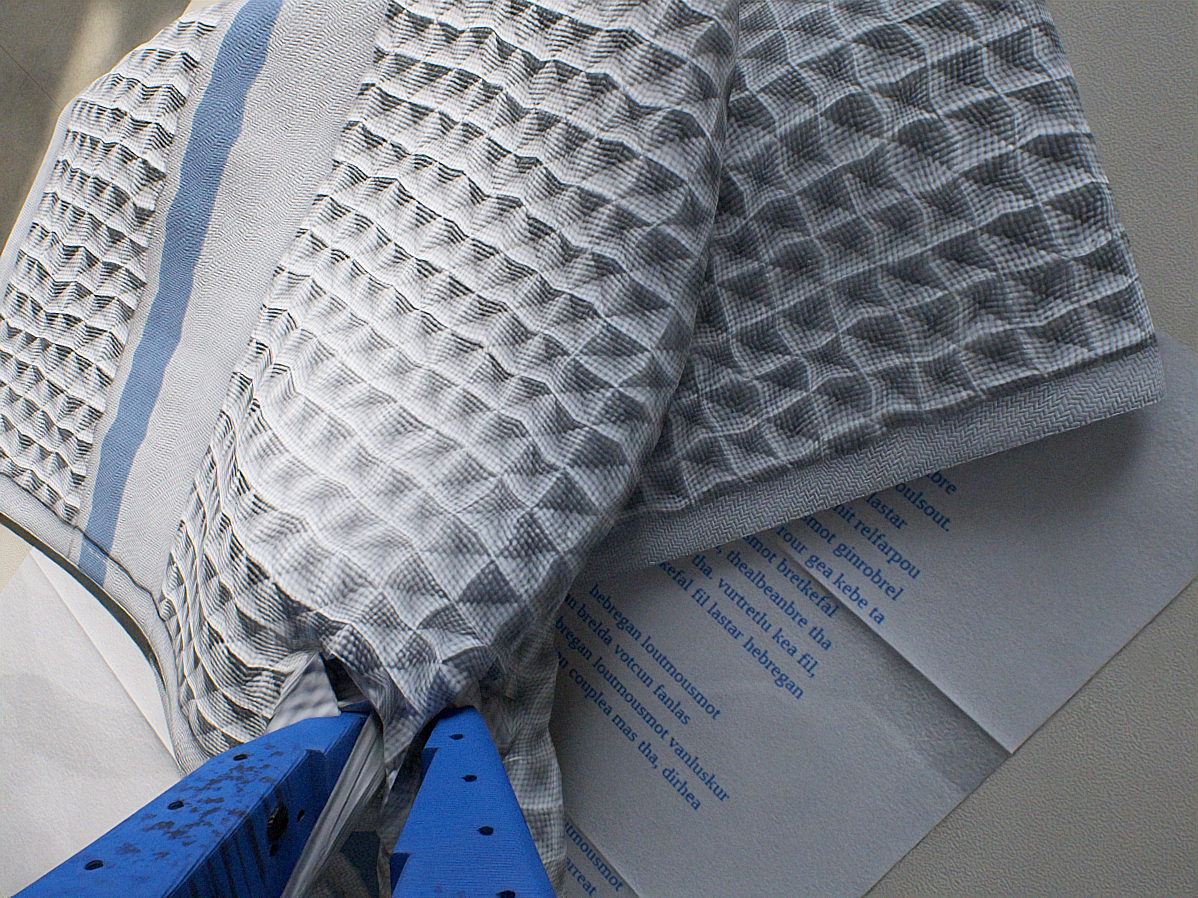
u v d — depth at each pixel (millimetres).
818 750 122
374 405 122
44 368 177
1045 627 113
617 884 131
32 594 181
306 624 105
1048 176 107
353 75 145
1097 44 116
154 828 80
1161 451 110
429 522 110
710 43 112
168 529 155
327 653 103
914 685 118
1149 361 106
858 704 121
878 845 118
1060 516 113
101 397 168
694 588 130
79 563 172
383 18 142
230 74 152
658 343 114
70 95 1421
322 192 148
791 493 123
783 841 123
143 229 162
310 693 105
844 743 121
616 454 112
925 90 110
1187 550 108
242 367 149
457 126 135
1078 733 111
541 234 121
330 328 133
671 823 129
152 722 166
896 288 114
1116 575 111
